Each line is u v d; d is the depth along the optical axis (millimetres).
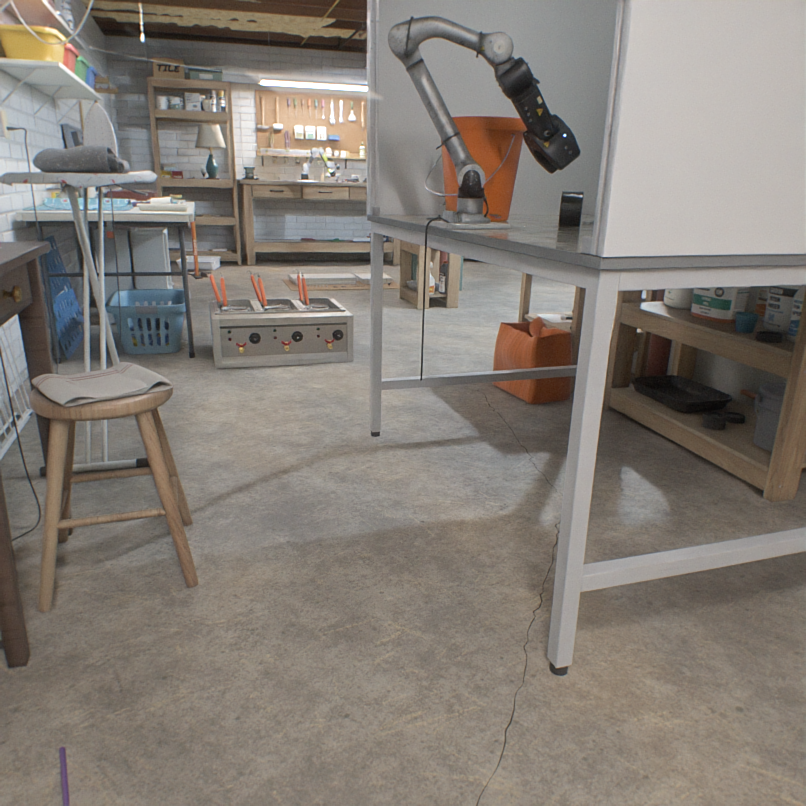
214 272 6746
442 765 1097
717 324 2302
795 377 1923
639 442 2493
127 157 7215
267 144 7526
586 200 2501
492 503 1986
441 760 1106
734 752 1130
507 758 1112
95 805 1011
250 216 7252
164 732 1150
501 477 2164
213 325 3272
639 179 1004
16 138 3185
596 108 2402
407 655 1345
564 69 2323
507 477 2165
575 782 1070
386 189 2261
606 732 1169
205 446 2367
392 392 3024
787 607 1528
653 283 1088
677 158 1013
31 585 1551
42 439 1671
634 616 1485
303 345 3451
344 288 5941
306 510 1920
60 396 1390
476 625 1440
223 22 6403
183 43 7027
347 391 3024
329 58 7456
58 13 3436
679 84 977
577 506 1184
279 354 3429
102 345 2285
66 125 4296
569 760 1111
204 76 6873
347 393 2995
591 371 1105
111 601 1500
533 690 1262
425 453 2342
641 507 1988
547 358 2864
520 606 1508
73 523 1455
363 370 3372
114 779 1056
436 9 2136
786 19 997
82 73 3695
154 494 2004
